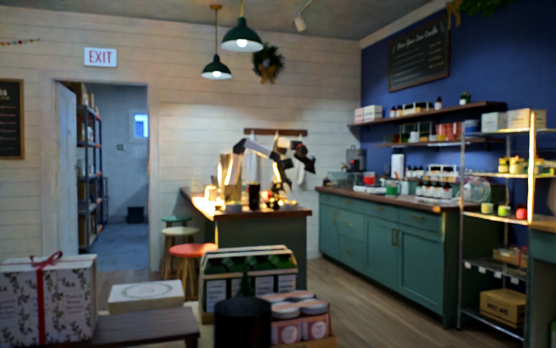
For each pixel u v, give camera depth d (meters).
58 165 4.405
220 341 0.692
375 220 3.918
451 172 3.601
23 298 0.812
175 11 4.200
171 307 1.132
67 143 4.789
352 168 4.563
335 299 3.704
